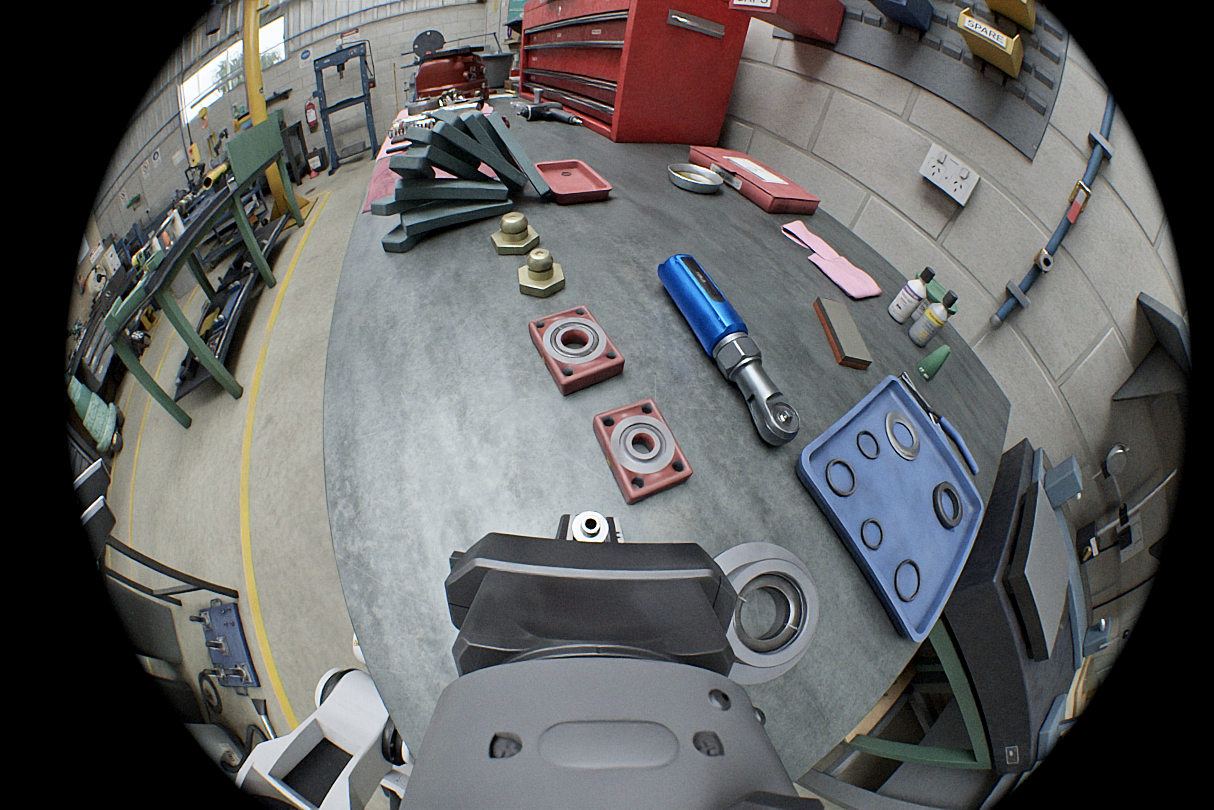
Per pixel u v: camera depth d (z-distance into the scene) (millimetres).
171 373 856
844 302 414
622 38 538
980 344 447
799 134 651
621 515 213
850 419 263
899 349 377
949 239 443
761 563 177
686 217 479
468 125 336
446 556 177
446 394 246
